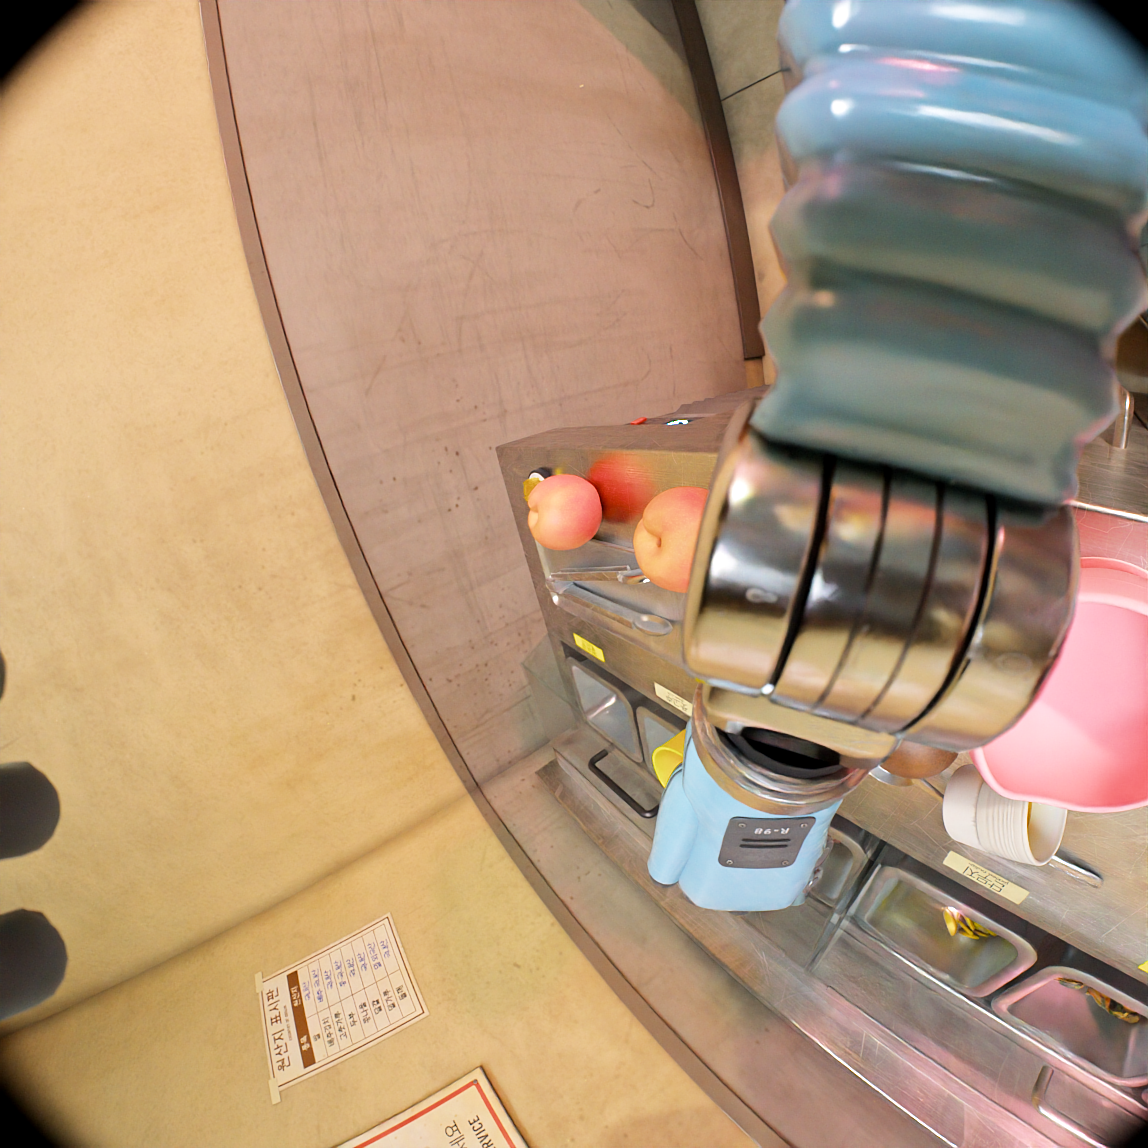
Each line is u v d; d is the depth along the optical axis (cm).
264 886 64.1
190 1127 27.7
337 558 61.7
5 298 24.4
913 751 21.8
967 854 25.5
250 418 49.2
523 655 86.7
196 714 52.9
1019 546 5.2
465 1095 37.2
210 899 57.6
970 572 5.5
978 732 6.1
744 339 99.6
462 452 68.8
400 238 52.6
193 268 38.3
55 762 39.3
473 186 55.4
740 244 90.5
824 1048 34.3
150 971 49.7
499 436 71.8
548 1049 42.9
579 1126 33.5
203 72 27.7
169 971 50.5
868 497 6.2
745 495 6.8
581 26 52.1
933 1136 22.0
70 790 41.0
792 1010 39.5
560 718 97.2
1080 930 17.7
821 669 6.9
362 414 58.0
